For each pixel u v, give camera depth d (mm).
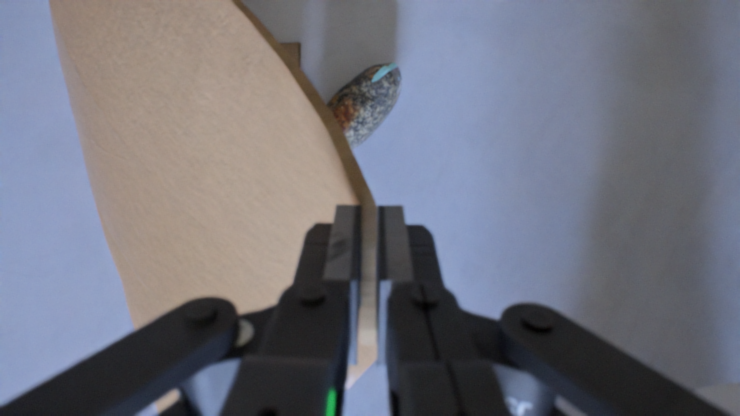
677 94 344
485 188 318
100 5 208
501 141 326
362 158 316
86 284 286
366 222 124
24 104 308
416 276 101
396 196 312
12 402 65
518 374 77
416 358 73
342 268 96
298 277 101
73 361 276
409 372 63
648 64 348
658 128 337
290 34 333
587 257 312
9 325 278
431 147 321
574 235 315
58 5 241
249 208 182
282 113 153
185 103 182
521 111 332
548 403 80
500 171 321
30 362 274
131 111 202
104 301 285
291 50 311
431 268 104
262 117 161
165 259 209
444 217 311
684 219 323
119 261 228
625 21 355
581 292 306
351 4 342
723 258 318
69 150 304
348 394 283
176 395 219
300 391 60
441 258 305
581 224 317
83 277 287
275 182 170
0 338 276
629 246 316
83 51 222
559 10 353
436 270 103
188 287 206
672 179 329
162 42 183
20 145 302
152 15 184
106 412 64
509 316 81
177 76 182
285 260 184
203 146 184
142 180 207
